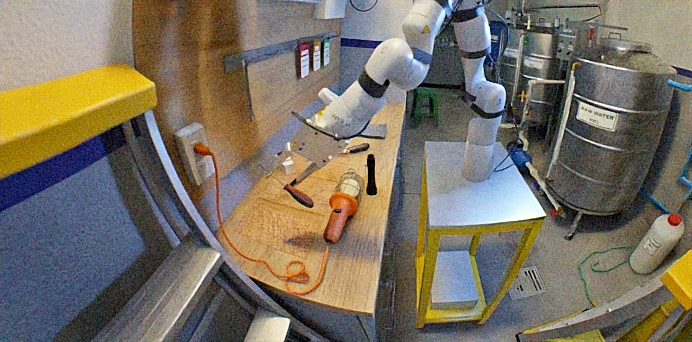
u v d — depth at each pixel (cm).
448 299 66.2
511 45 316.5
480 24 60.0
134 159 13.3
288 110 78.5
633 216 119.6
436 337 54.3
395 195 118.0
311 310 26.1
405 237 126.5
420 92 301.8
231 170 43.7
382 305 51.0
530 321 58.3
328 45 113.0
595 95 117.8
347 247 42.2
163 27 25.9
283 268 30.5
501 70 334.2
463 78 526.0
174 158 25.3
